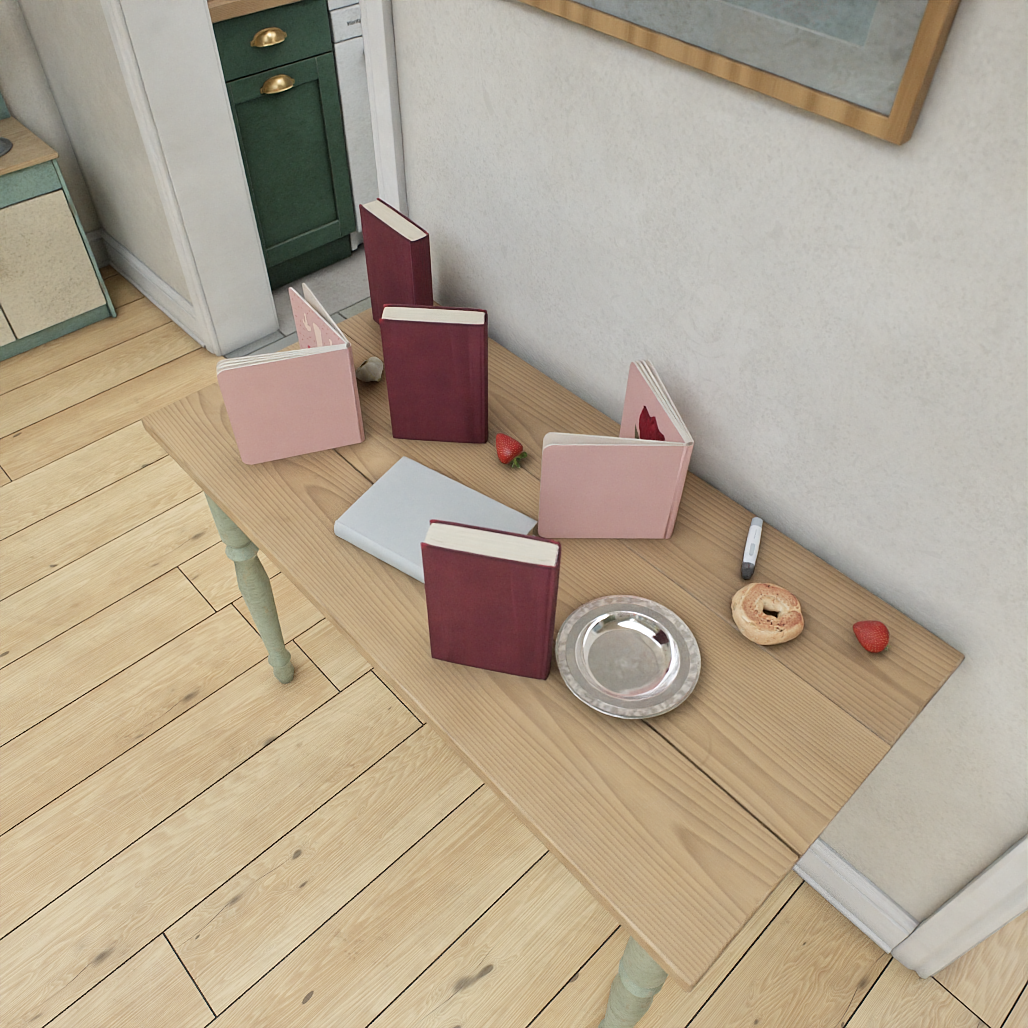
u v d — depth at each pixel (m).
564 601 1.134
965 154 0.807
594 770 0.976
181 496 2.308
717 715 1.026
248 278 2.622
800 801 0.956
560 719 1.018
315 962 1.547
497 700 1.033
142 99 2.126
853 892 1.567
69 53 2.368
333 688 1.924
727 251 1.067
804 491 1.177
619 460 1.095
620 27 0.990
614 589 1.149
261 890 1.629
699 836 0.927
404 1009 1.500
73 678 1.928
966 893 1.327
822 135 0.901
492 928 1.592
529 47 1.135
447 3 1.205
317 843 1.691
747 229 1.029
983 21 0.742
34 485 2.324
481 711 1.023
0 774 1.774
